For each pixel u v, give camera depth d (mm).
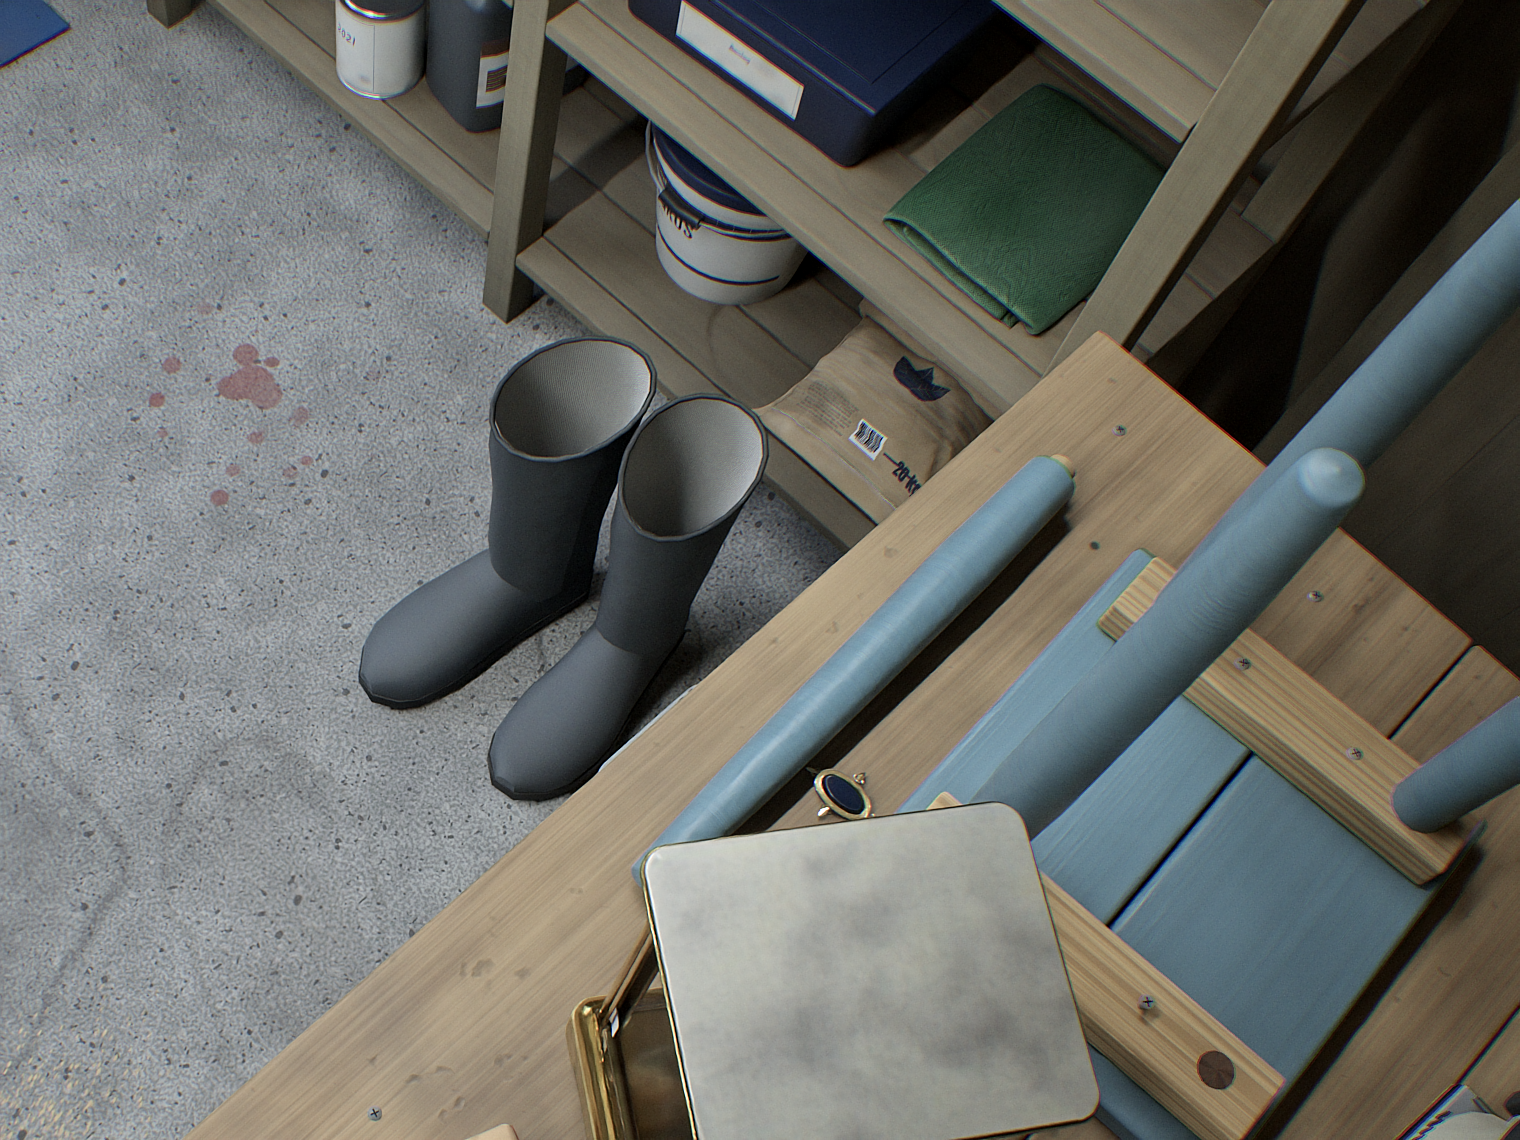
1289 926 953
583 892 967
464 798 1927
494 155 2080
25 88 2263
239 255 2178
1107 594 1024
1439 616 1054
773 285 1989
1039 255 1590
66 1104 1789
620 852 977
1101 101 1687
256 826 1906
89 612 1991
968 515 1065
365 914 1875
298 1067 926
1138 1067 901
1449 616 1921
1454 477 1794
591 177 2074
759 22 1575
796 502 1925
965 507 1067
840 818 989
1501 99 1489
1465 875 992
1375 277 1709
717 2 1584
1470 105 1515
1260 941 949
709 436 1699
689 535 1604
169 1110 1791
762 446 1640
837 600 1040
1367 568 1064
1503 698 1035
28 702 1948
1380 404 767
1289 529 584
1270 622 1047
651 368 1653
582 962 953
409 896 1884
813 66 1559
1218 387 1964
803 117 1622
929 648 1031
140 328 2133
